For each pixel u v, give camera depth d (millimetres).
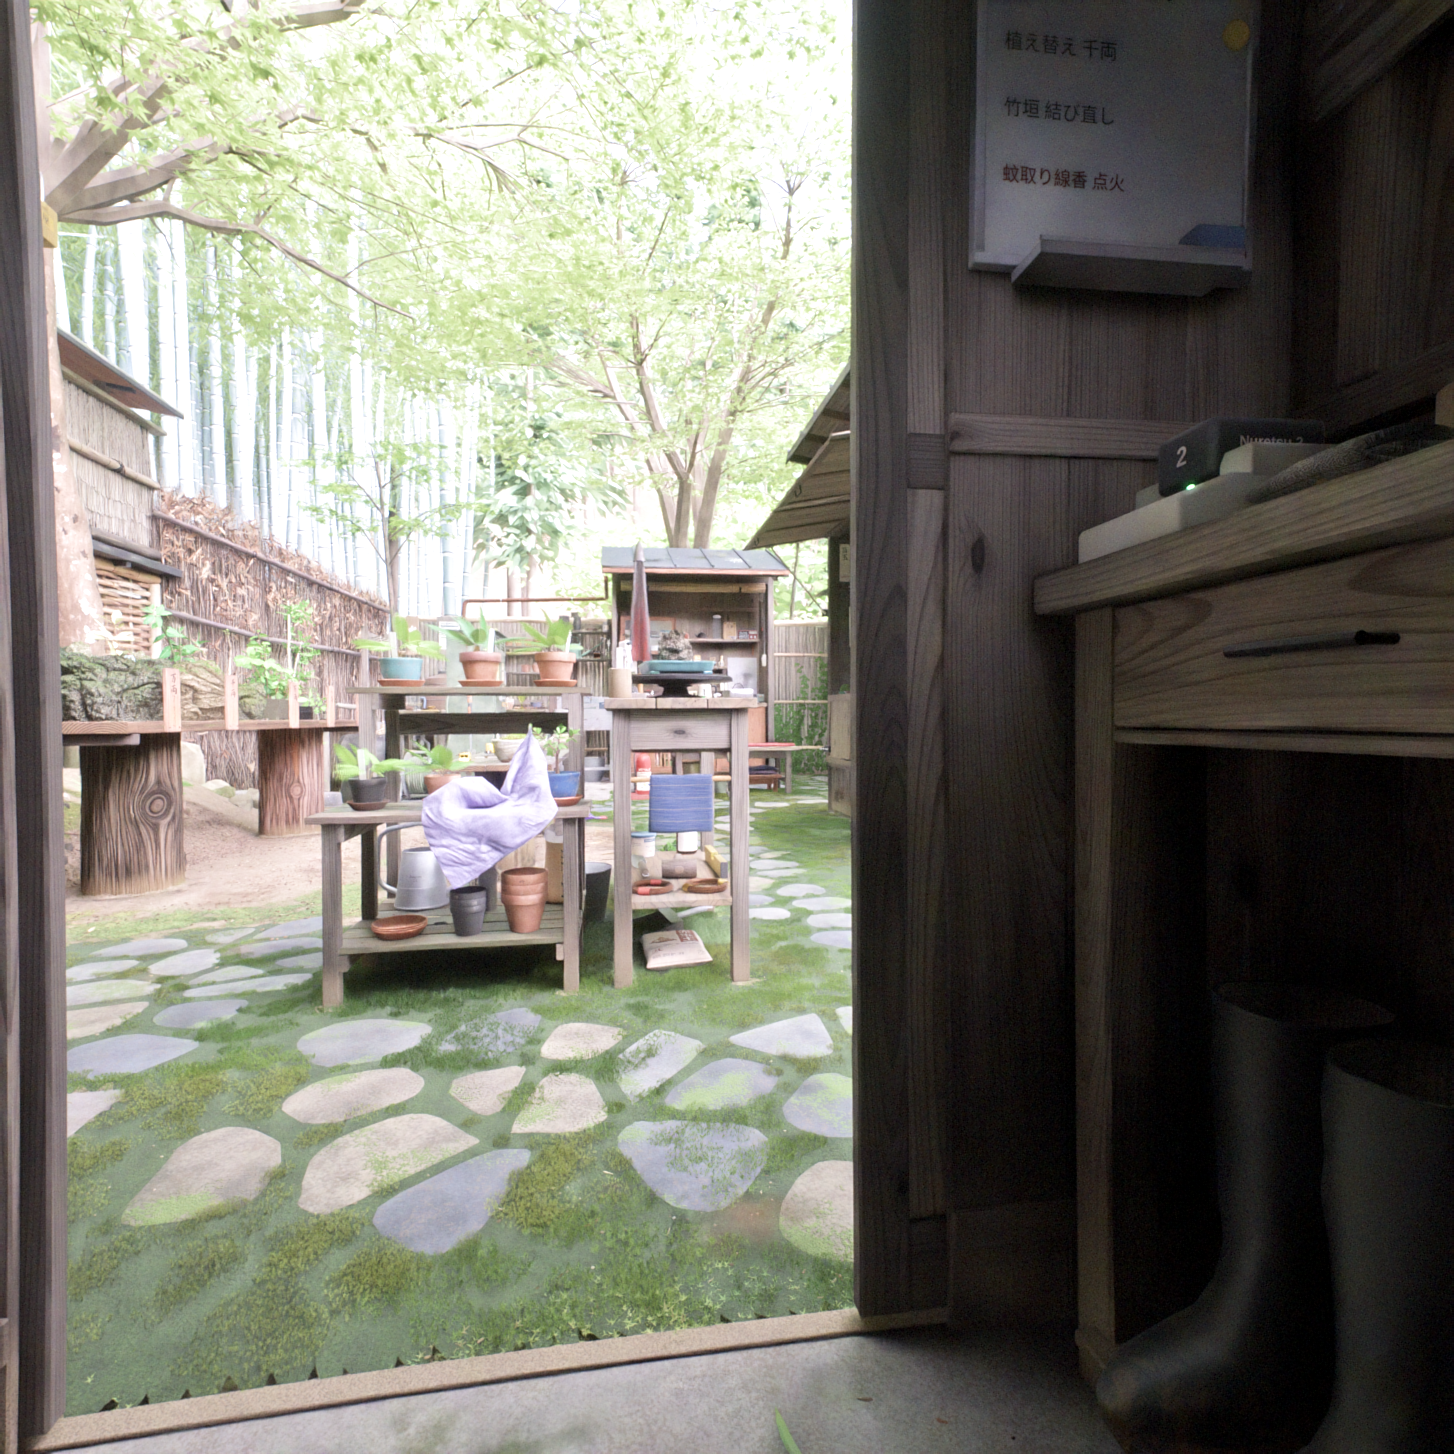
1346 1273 563
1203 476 710
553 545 21985
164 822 3117
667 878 2244
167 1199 1124
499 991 1911
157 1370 837
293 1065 1536
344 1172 1179
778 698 8867
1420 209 762
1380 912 806
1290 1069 643
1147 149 859
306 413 12586
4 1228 727
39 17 3283
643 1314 897
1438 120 753
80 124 4275
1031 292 857
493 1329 872
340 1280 958
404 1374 817
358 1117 1328
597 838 4388
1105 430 863
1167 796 895
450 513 7873
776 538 5163
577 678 8527
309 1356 848
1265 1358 652
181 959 2232
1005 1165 873
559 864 2261
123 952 2310
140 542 5333
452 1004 1853
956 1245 855
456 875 1855
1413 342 765
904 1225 876
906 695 866
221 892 3098
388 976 2061
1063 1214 873
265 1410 781
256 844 4323
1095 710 770
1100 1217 776
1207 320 889
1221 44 869
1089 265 819
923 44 861
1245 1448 639
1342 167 847
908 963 879
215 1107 1385
